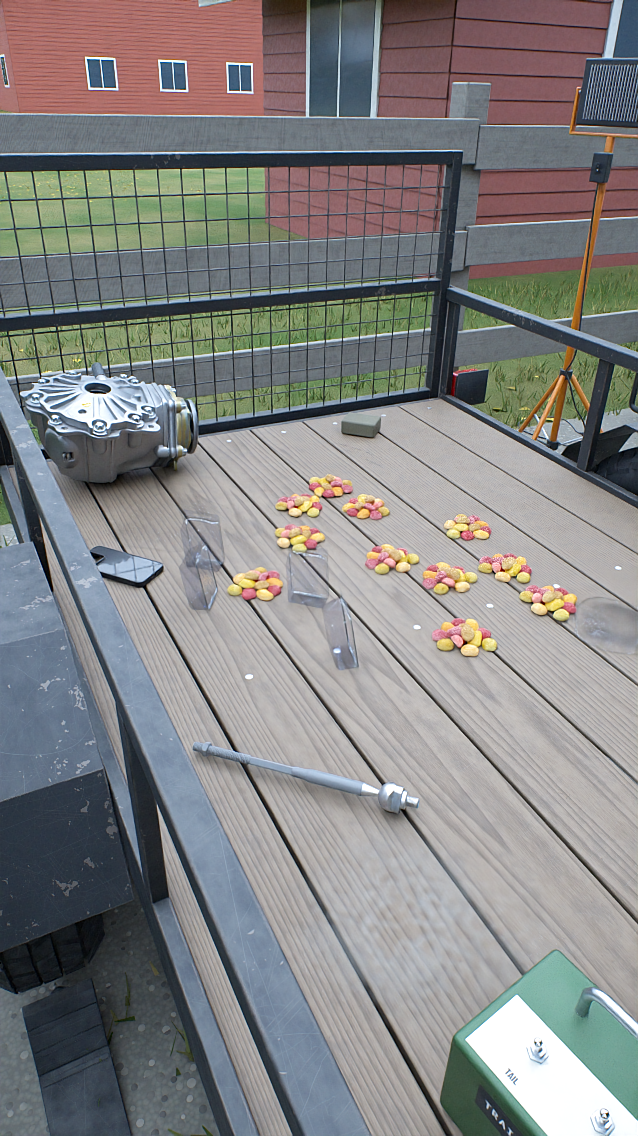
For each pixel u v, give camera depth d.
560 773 1.003
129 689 0.669
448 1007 0.743
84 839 0.936
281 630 1.251
